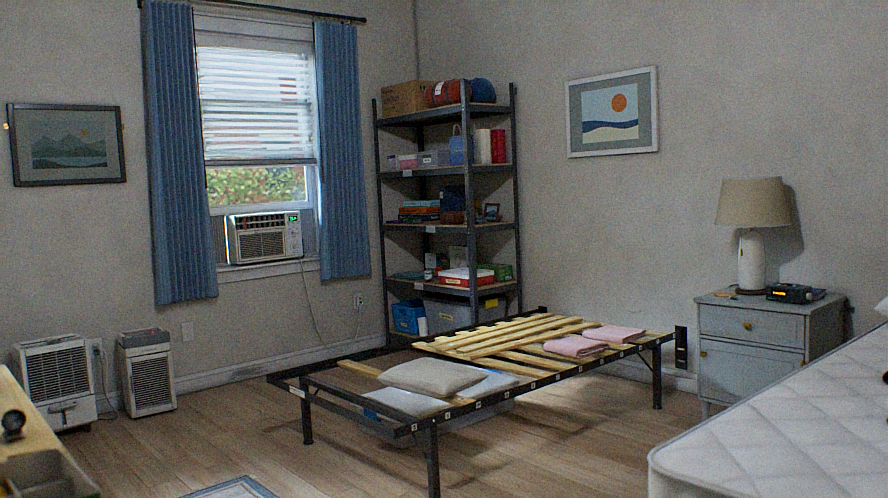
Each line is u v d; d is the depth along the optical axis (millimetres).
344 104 4490
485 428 3236
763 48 3107
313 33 4344
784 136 3078
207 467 2922
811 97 2968
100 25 3631
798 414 1559
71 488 983
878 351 2036
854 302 2919
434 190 5083
